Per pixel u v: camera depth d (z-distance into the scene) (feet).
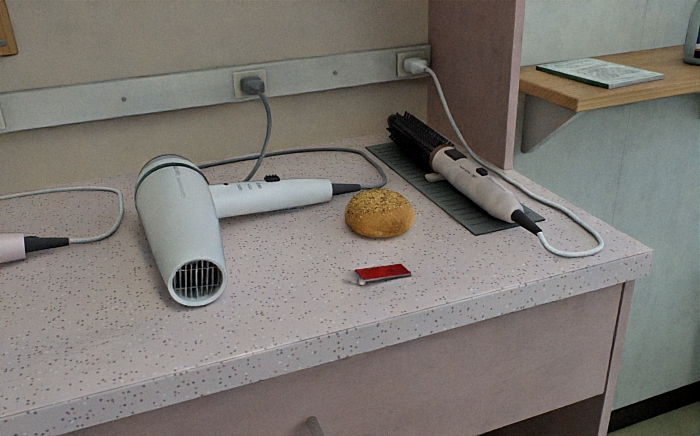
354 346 1.671
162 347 1.600
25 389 1.475
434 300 1.741
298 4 2.708
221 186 2.138
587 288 1.904
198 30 2.607
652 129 3.812
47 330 1.689
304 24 2.752
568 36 3.330
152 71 2.608
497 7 2.405
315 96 2.904
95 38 2.483
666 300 4.531
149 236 1.863
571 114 3.058
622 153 3.804
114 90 2.527
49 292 1.867
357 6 2.803
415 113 3.124
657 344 4.706
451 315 1.750
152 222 1.868
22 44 2.402
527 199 2.321
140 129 2.685
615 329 2.117
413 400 1.904
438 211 2.260
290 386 1.712
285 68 2.737
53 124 2.497
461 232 2.104
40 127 2.487
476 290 1.778
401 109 3.088
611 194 3.910
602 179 3.832
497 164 2.618
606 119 3.652
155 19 2.532
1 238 1.982
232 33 2.660
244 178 2.632
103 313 1.753
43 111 2.465
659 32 3.533
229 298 1.795
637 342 4.610
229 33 2.655
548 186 3.701
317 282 1.854
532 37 3.255
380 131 3.096
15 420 1.408
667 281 4.448
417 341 1.812
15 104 2.421
